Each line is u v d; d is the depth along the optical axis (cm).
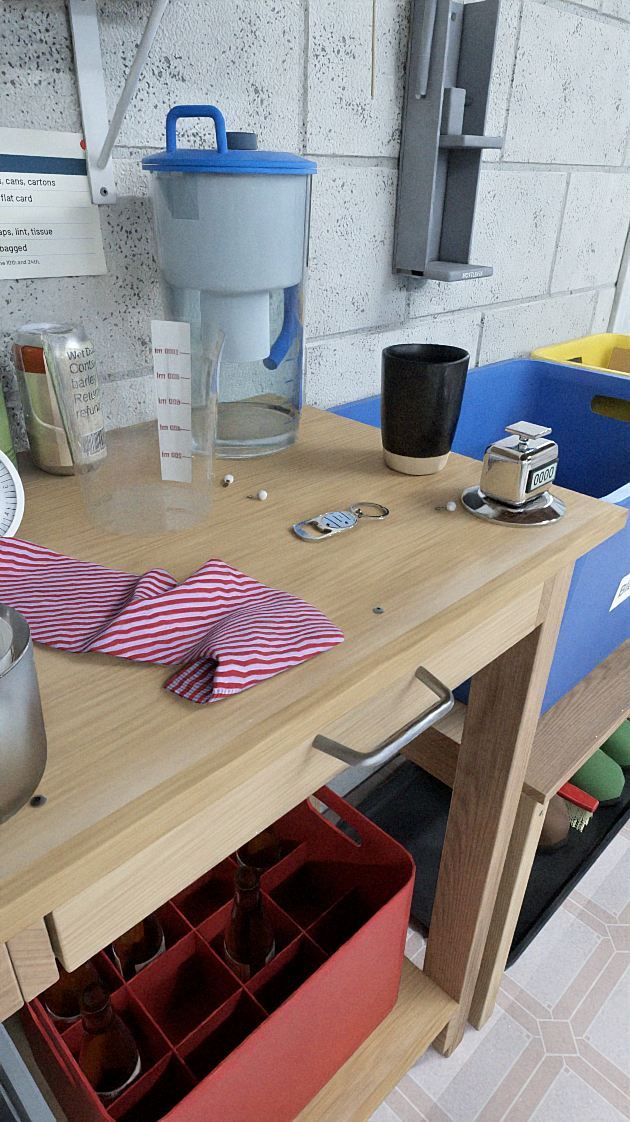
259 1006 80.0
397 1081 85.4
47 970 33.5
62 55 58.1
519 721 69.1
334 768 45.5
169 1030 89.2
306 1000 70.7
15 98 56.8
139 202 67.0
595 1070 99.3
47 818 29.8
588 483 116.3
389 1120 93.6
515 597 48.8
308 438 72.4
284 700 36.7
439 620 43.6
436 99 81.9
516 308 119.6
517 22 94.8
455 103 85.0
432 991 94.6
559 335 133.4
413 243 90.6
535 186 110.7
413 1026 90.7
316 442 71.4
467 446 114.4
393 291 96.5
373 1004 85.5
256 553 50.6
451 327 108.6
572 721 88.9
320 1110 82.4
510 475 54.7
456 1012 93.6
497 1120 93.8
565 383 114.9
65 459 60.7
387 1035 89.7
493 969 95.8
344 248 87.3
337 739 44.4
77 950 34.2
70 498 58.3
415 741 91.5
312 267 84.8
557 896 120.0
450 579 48.0
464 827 80.5
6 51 55.2
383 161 87.3
